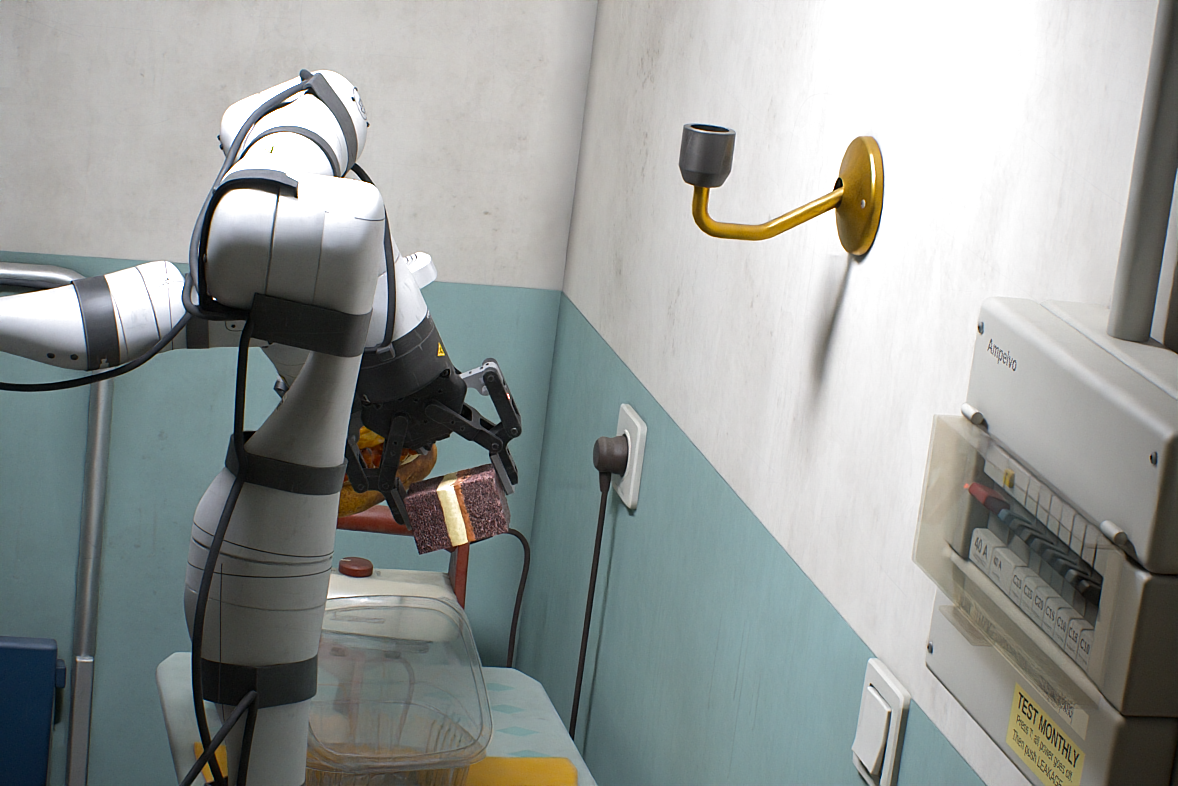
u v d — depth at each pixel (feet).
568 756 9.297
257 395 10.571
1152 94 5.589
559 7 10.438
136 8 10.136
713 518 8.647
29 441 10.443
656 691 9.121
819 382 7.793
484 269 10.627
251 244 6.223
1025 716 5.570
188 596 6.450
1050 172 6.351
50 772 10.636
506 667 10.383
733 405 8.539
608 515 9.832
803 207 7.499
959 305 6.834
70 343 7.652
